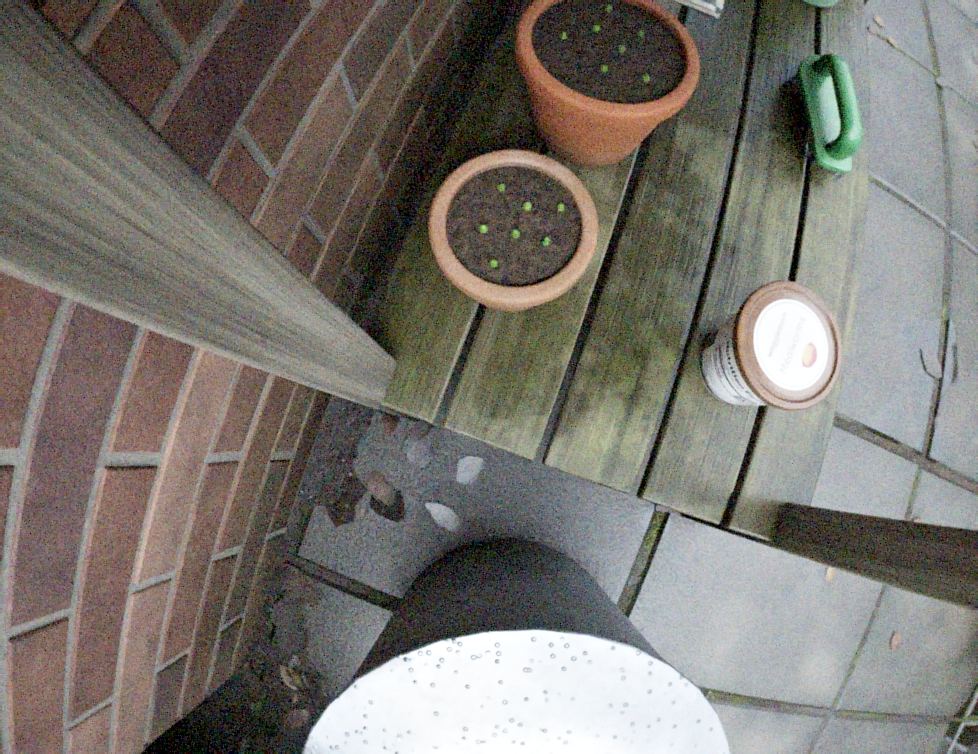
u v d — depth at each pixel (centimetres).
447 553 71.5
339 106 42.7
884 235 77.9
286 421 59.5
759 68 51.6
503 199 39.0
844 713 69.4
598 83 37.6
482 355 47.8
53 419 22.7
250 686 69.2
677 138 50.3
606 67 37.3
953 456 73.7
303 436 67.1
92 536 28.3
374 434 73.9
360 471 73.4
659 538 72.7
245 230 16.5
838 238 49.4
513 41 51.4
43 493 22.8
